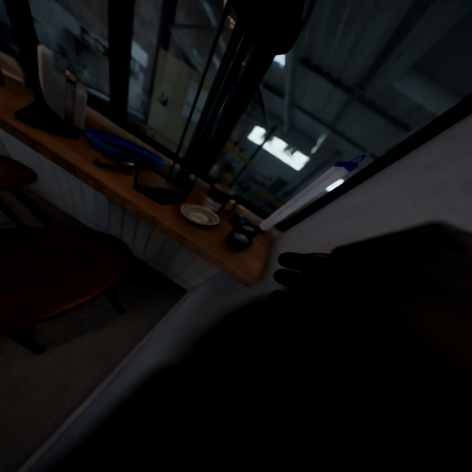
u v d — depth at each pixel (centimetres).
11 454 37.8
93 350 58.8
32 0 136.2
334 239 21.9
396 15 145.0
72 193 83.3
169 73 128.8
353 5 156.3
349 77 227.7
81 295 27.0
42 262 28.2
